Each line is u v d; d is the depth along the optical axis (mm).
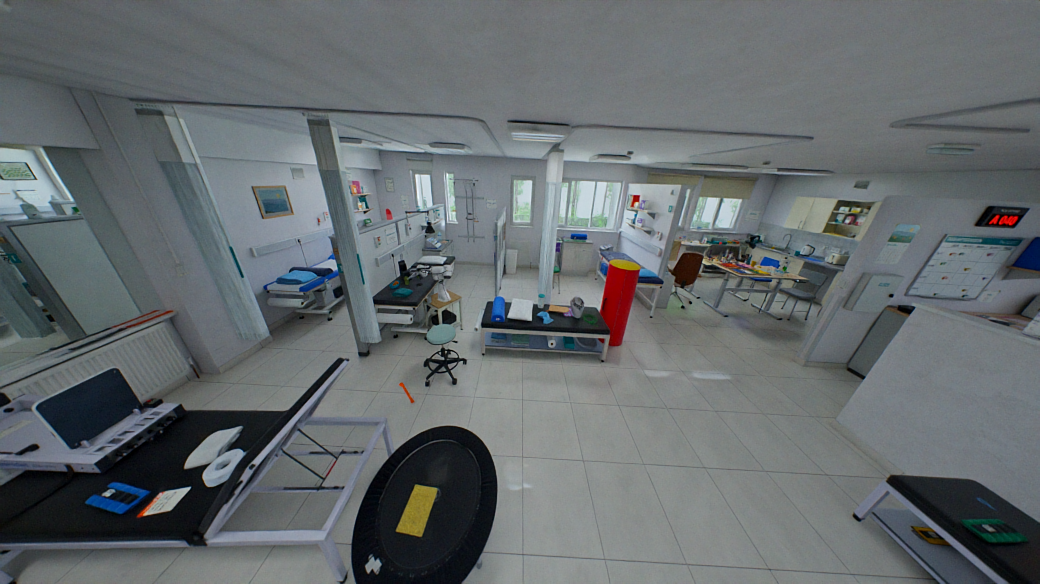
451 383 2830
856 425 2372
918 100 1227
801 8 663
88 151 1958
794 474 2098
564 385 2888
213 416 1734
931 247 2787
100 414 1461
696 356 3511
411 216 4310
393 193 6070
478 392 2731
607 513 1785
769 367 3369
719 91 1249
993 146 2102
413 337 3591
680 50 897
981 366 1748
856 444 2361
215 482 1351
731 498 1911
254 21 859
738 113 1584
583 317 3349
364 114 2087
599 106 1595
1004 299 2996
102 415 1469
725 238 6621
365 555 1357
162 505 1269
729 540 1680
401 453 1855
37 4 829
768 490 1975
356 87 1482
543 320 3251
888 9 650
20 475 1361
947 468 1869
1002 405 1668
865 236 2854
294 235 3889
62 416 1333
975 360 1772
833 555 1636
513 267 6116
